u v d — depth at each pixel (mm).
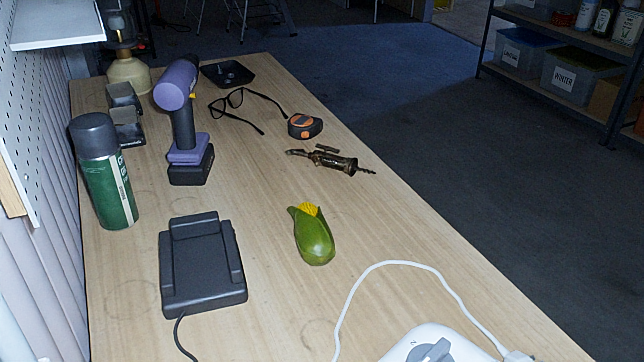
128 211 834
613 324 1798
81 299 748
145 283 742
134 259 785
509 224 2266
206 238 782
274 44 4325
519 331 671
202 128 1151
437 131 3007
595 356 1686
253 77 1351
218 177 980
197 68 927
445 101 3362
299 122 1094
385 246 812
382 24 4816
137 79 1272
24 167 450
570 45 3211
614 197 2443
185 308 676
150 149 1070
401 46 4287
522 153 2791
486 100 3375
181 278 710
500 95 3442
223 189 946
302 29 4681
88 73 1459
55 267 616
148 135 1122
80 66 1440
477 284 742
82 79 1387
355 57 4064
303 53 4140
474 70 3827
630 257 2089
